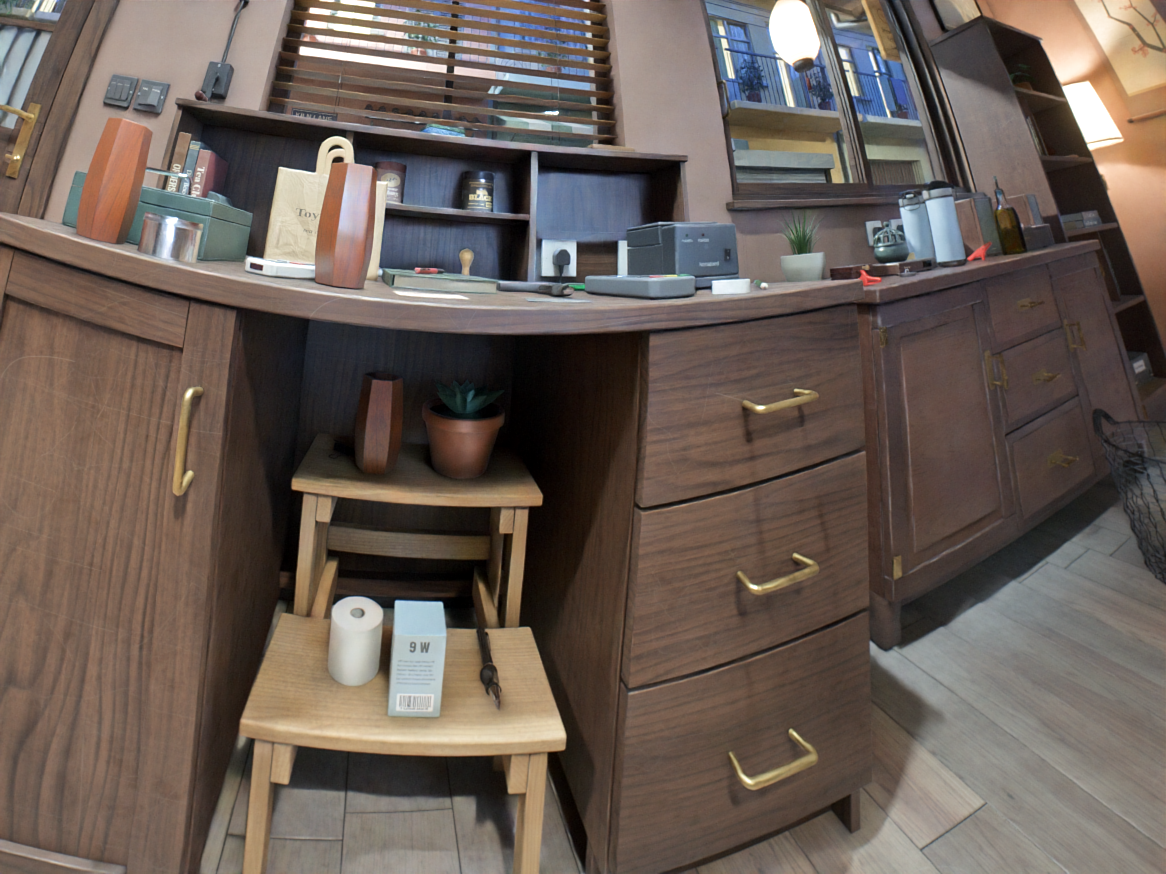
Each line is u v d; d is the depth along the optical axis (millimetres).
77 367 355
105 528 284
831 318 474
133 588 260
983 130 1300
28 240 389
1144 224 1016
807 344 456
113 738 184
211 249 561
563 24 1385
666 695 250
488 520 718
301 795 248
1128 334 848
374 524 691
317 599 445
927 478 497
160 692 211
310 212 751
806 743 205
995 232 912
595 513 430
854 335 464
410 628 320
